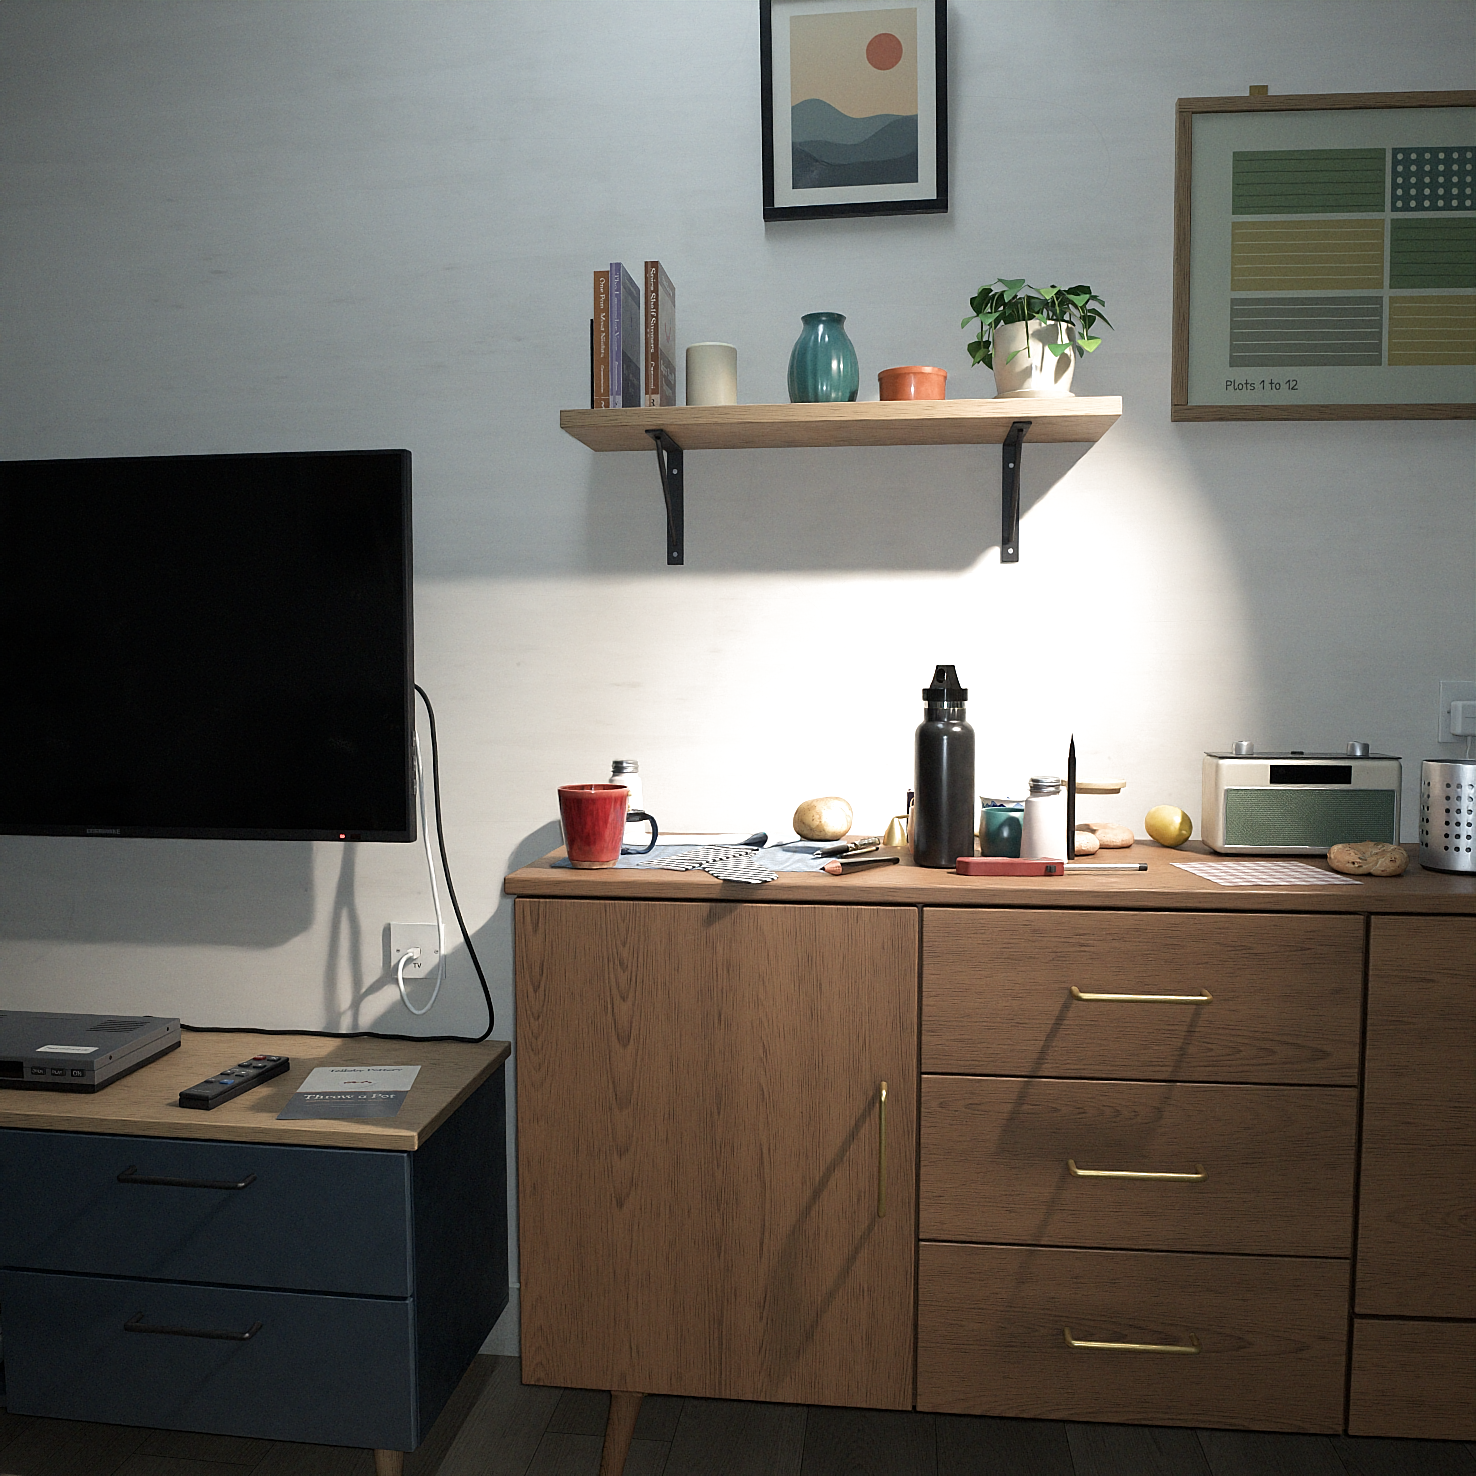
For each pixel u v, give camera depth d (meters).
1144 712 1.826
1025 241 1.808
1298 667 1.796
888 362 1.841
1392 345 1.746
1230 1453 1.726
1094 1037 1.432
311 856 1.993
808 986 1.469
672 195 1.865
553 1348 1.533
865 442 1.820
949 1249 1.467
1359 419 1.756
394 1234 1.567
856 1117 1.471
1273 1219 1.419
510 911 1.959
